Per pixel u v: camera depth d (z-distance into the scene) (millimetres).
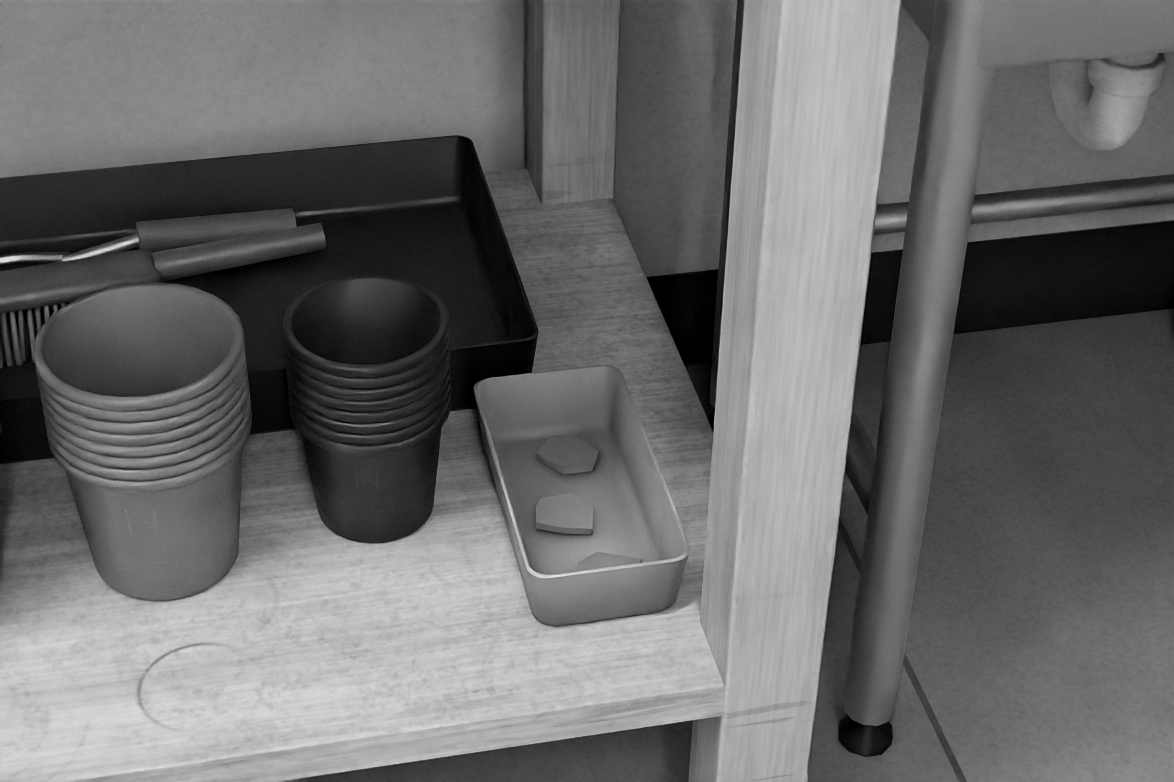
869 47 1013
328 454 1302
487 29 1670
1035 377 1911
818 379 1129
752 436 1143
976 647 1633
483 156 1738
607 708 1248
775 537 1192
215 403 1219
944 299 1301
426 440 1303
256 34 1629
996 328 1967
